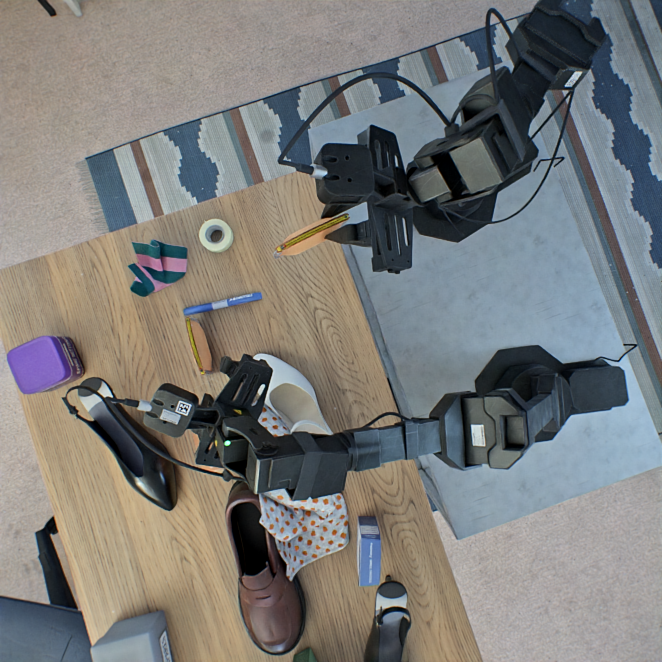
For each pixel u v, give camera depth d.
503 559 1.522
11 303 0.813
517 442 0.603
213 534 0.792
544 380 0.825
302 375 0.791
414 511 0.794
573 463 0.976
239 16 1.618
